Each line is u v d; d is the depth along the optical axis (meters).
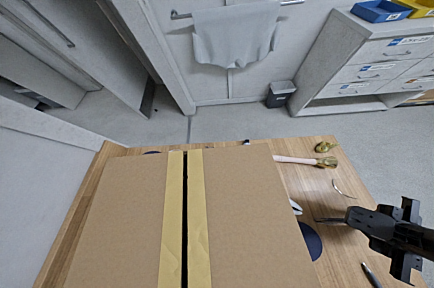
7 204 0.214
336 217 0.303
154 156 0.202
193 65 1.172
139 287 0.128
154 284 0.128
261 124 1.492
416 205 0.218
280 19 0.871
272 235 0.140
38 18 0.722
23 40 1.413
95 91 2.119
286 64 1.198
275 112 1.563
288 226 0.143
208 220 0.152
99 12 1.162
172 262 0.135
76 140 0.312
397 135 1.280
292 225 0.143
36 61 1.582
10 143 0.223
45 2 0.768
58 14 0.827
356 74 0.878
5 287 0.204
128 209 0.166
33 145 0.249
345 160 0.367
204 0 0.769
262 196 0.160
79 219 0.295
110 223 0.160
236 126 1.509
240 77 1.321
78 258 0.145
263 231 0.142
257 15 0.775
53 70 1.735
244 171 0.178
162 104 1.815
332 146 0.357
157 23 0.855
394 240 0.202
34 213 0.242
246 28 0.837
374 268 0.256
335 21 0.823
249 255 0.133
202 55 0.998
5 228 0.210
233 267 0.130
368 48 0.710
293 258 0.129
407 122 1.342
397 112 1.413
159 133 1.557
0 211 0.207
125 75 1.367
